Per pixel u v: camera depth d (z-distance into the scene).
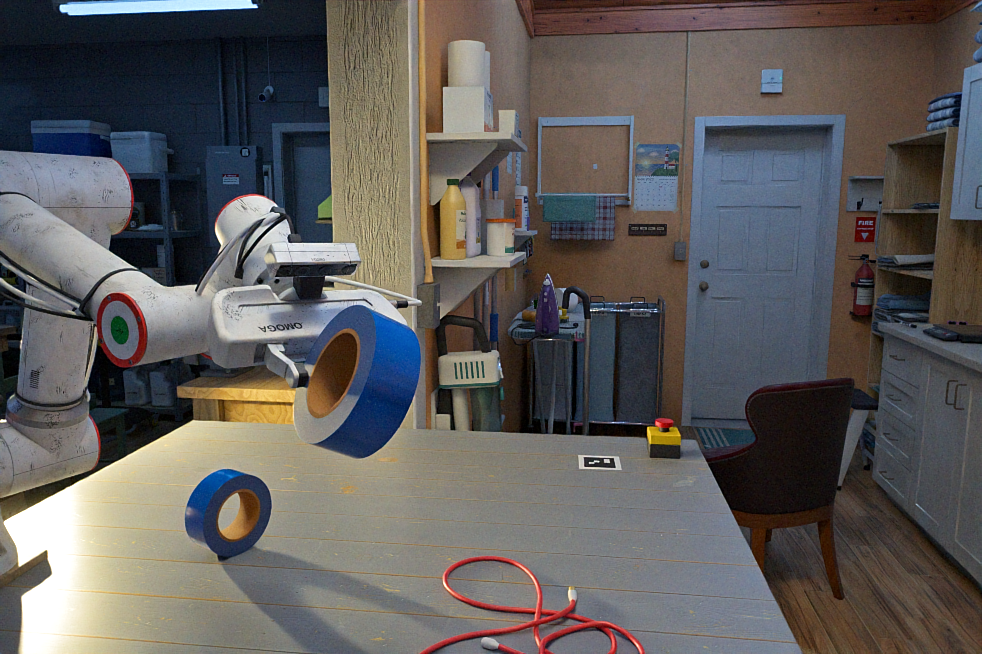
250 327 0.714
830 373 4.993
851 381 2.702
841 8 4.631
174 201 5.486
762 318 5.185
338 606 1.061
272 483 1.539
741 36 4.756
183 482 1.544
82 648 0.958
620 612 1.047
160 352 0.795
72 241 0.862
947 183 3.673
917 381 3.363
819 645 2.557
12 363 5.892
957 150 3.578
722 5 4.709
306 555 1.218
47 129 5.133
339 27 1.901
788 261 5.096
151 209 5.522
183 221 5.500
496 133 1.992
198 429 1.918
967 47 4.197
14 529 1.314
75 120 5.107
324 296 0.791
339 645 0.966
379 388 0.627
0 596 1.086
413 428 2.037
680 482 1.551
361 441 0.643
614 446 1.788
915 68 4.639
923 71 4.635
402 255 1.968
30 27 4.954
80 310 0.811
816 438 2.679
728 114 4.839
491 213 2.405
